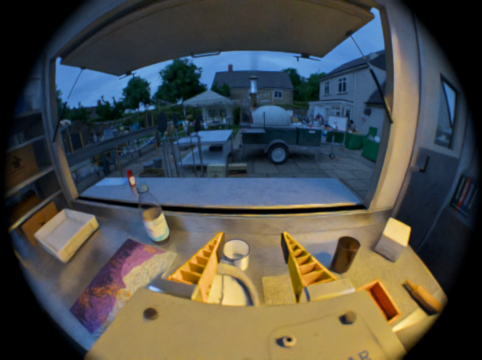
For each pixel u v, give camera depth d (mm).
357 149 6076
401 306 214
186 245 564
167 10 367
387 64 343
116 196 706
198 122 2394
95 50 438
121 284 352
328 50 719
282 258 506
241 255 526
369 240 514
